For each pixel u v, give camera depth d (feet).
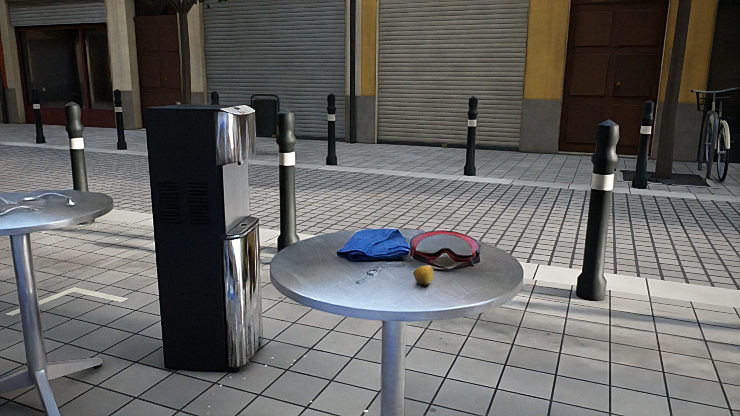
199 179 6.737
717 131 22.544
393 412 4.622
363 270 4.193
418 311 3.479
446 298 3.671
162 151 6.702
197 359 7.283
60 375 6.794
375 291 3.781
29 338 6.356
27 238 6.170
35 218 5.631
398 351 4.506
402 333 4.491
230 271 6.972
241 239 6.976
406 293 3.751
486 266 4.308
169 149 6.688
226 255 6.923
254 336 7.568
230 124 6.596
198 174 6.724
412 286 3.878
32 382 6.515
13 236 6.085
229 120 6.580
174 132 6.636
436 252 4.514
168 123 6.618
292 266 4.267
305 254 4.561
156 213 6.885
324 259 4.439
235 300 7.071
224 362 7.257
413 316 3.481
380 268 4.223
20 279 6.196
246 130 6.948
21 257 6.150
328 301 3.604
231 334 7.159
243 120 6.831
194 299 7.096
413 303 3.584
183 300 7.113
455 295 3.723
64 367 6.840
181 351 7.279
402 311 3.475
